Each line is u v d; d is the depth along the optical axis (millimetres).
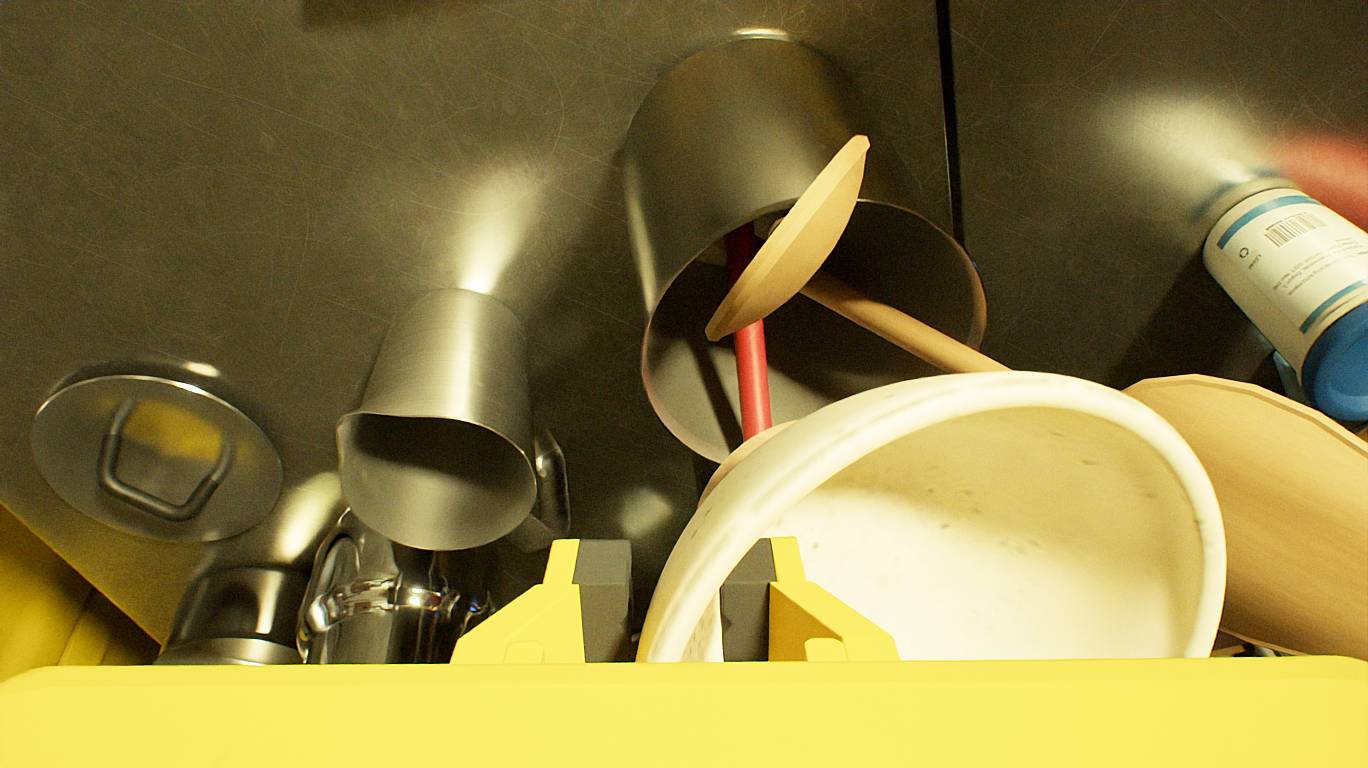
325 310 499
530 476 459
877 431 145
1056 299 596
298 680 124
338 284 489
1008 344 618
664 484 607
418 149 444
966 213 549
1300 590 254
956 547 219
